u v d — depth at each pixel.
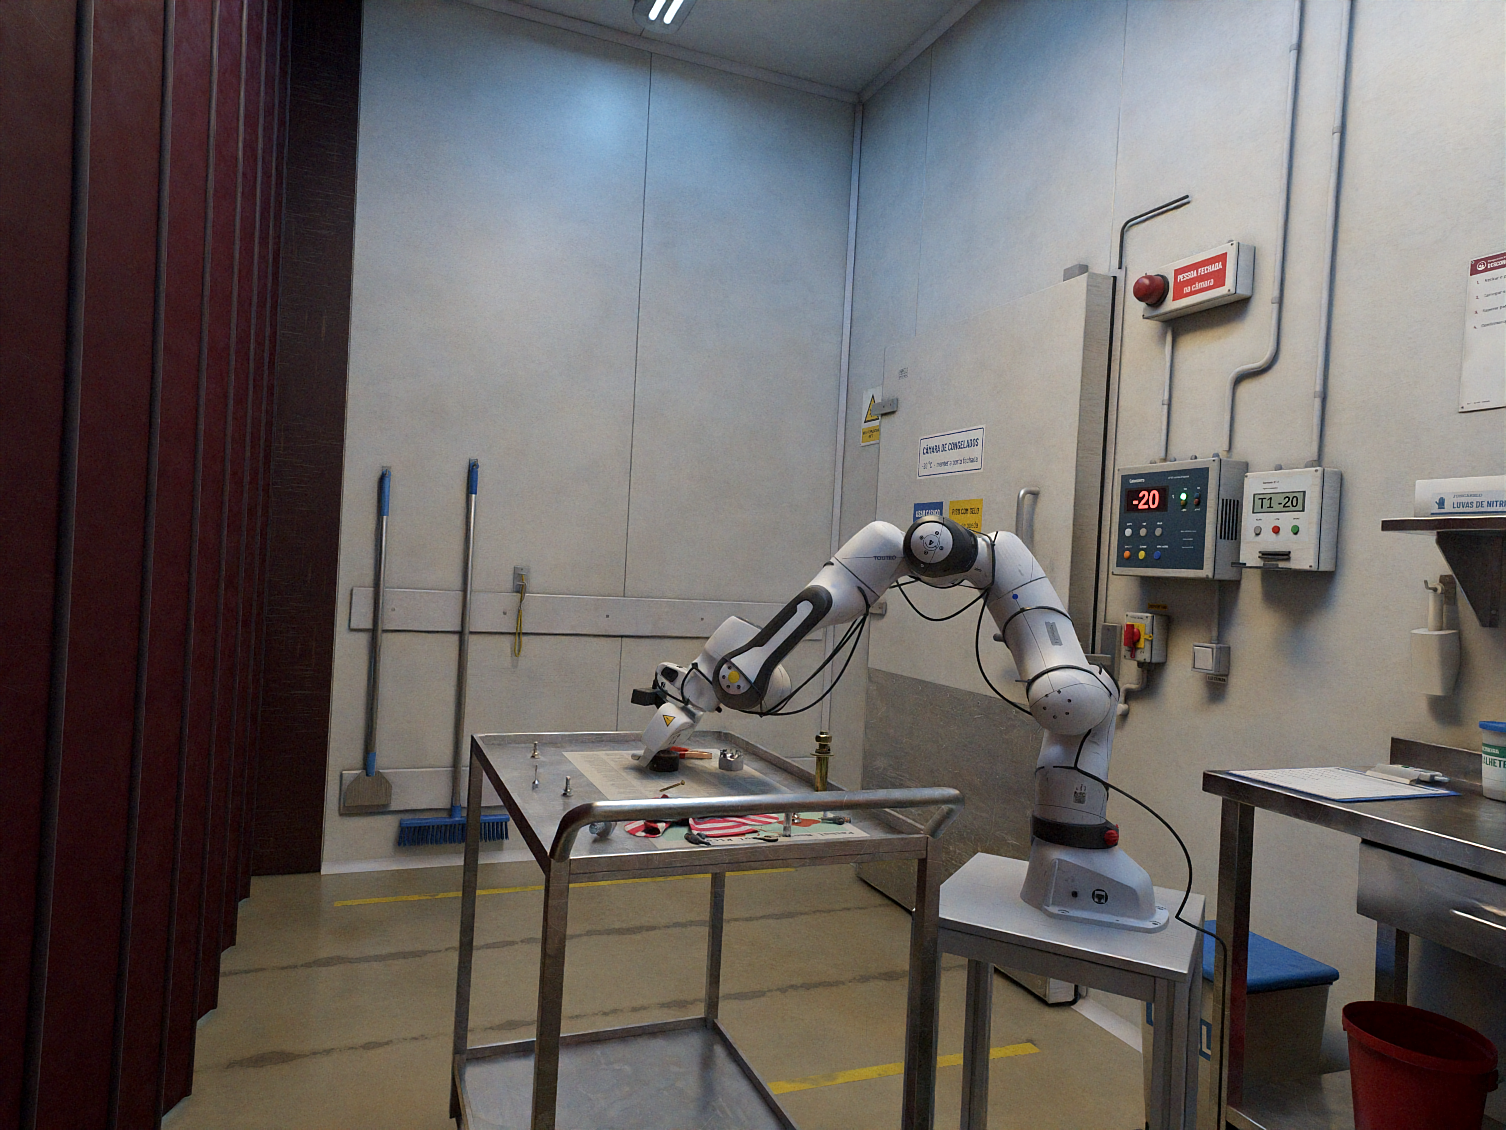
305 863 3.752
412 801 3.876
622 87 4.136
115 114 1.304
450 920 3.345
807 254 4.470
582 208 4.085
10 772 0.952
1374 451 2.187
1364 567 2.194
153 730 1.728
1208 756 2.556
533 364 4.025
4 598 0.931
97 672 1.320
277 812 3.711
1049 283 3.235
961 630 3.402
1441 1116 1.664
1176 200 2.726
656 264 4.208
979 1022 1.836
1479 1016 1.948
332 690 3.777
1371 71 2.247
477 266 3.935
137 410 1.373
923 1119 1.390
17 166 0.923
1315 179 2.359
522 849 4.057
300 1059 2.415
